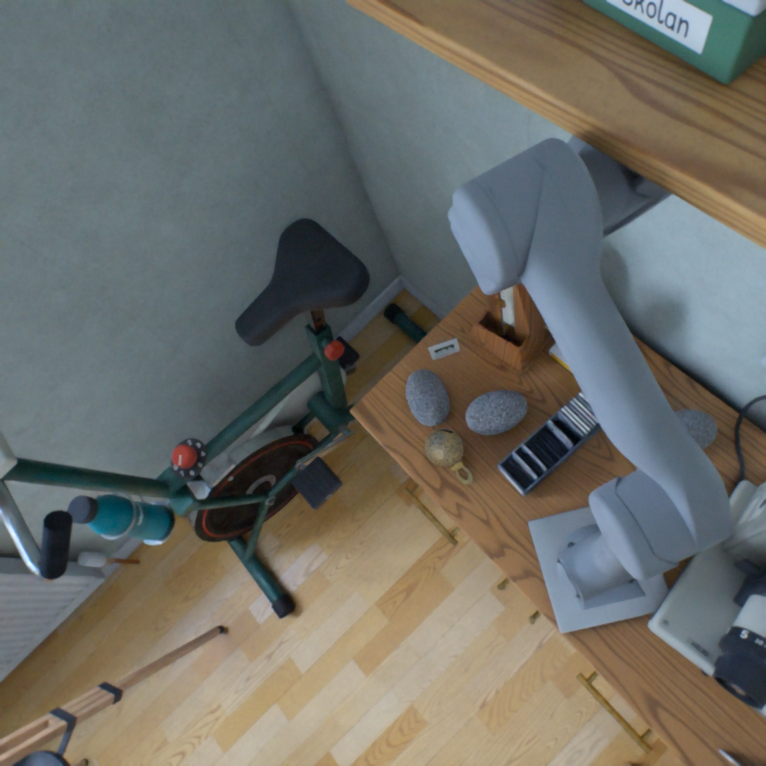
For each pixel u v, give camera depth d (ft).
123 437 4.892
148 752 5.436
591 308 1.038
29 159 2.936
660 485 1.192
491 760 4.716
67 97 2.866
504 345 2.898
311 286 3.444
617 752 4.518
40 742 3.580
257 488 4.934
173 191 3.644
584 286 1.041
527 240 1.034
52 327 3.694
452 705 4.925
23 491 4.494
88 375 4.170
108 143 3.160
